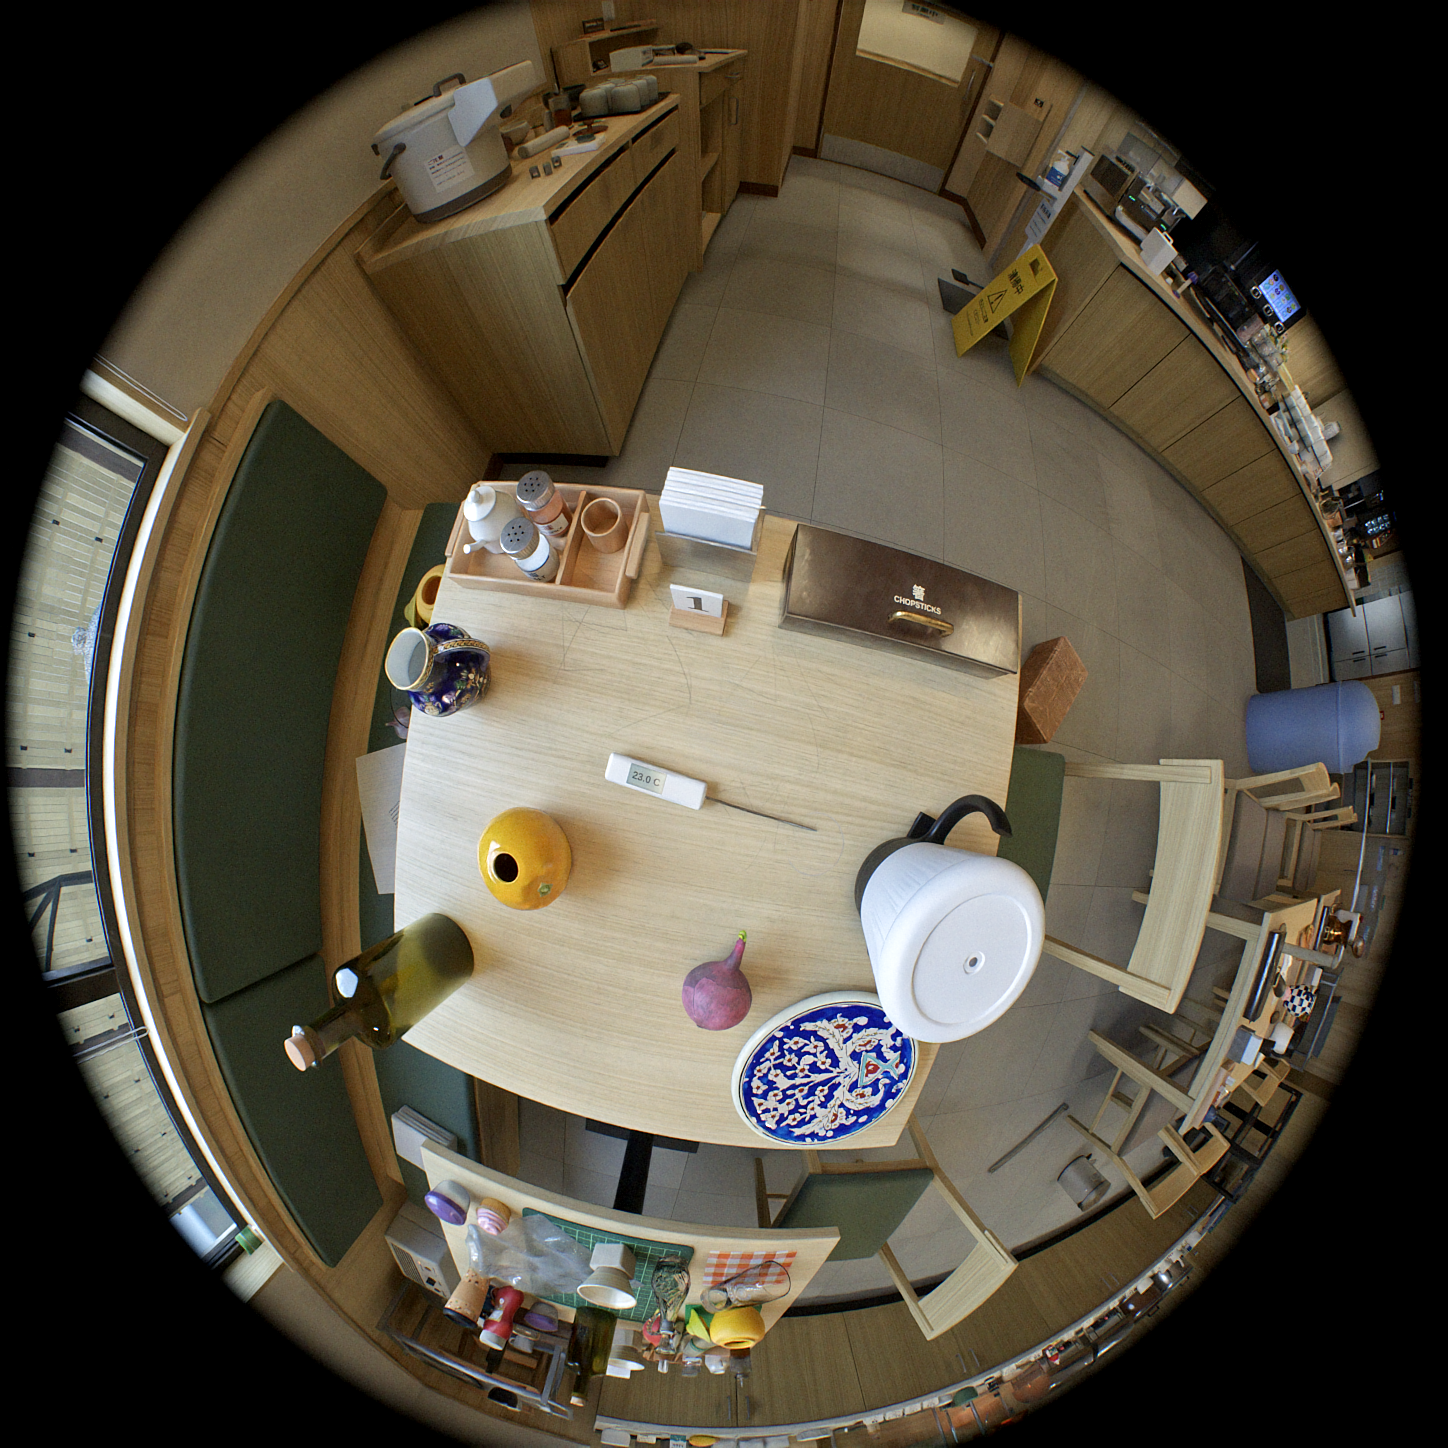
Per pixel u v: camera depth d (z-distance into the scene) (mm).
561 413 942
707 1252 414
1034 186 482
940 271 1285
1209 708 1184
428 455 854
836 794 451
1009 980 258
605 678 457
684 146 659
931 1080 1120
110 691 175
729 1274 408
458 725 454
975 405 1235
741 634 459
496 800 450
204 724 348
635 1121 431
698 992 382
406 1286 456
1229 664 1196
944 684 457
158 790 268
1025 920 257
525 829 378
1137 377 879
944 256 1295
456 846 448
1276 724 934
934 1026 260
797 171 1338
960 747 454
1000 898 259
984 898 259
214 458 277
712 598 393
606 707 455
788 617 416
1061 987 1132
